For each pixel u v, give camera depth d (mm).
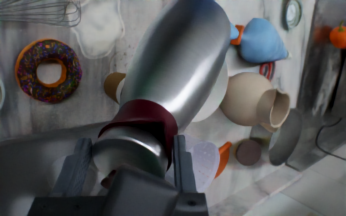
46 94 478
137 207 101
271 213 976
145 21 596
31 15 459
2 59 450
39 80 475
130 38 585
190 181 218
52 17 480
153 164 251
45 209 181
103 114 595
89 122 577
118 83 508
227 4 732
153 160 248
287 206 1013
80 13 464
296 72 1057
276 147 1093
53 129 537
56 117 534
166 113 282
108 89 536
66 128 532
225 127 877
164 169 255
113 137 245
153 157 246
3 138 484
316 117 1289
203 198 188
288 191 1097
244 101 712
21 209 536
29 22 434
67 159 239
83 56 534
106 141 249
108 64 570
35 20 465
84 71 543
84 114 568
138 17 583
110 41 559
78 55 527
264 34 727
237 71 836
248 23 773
